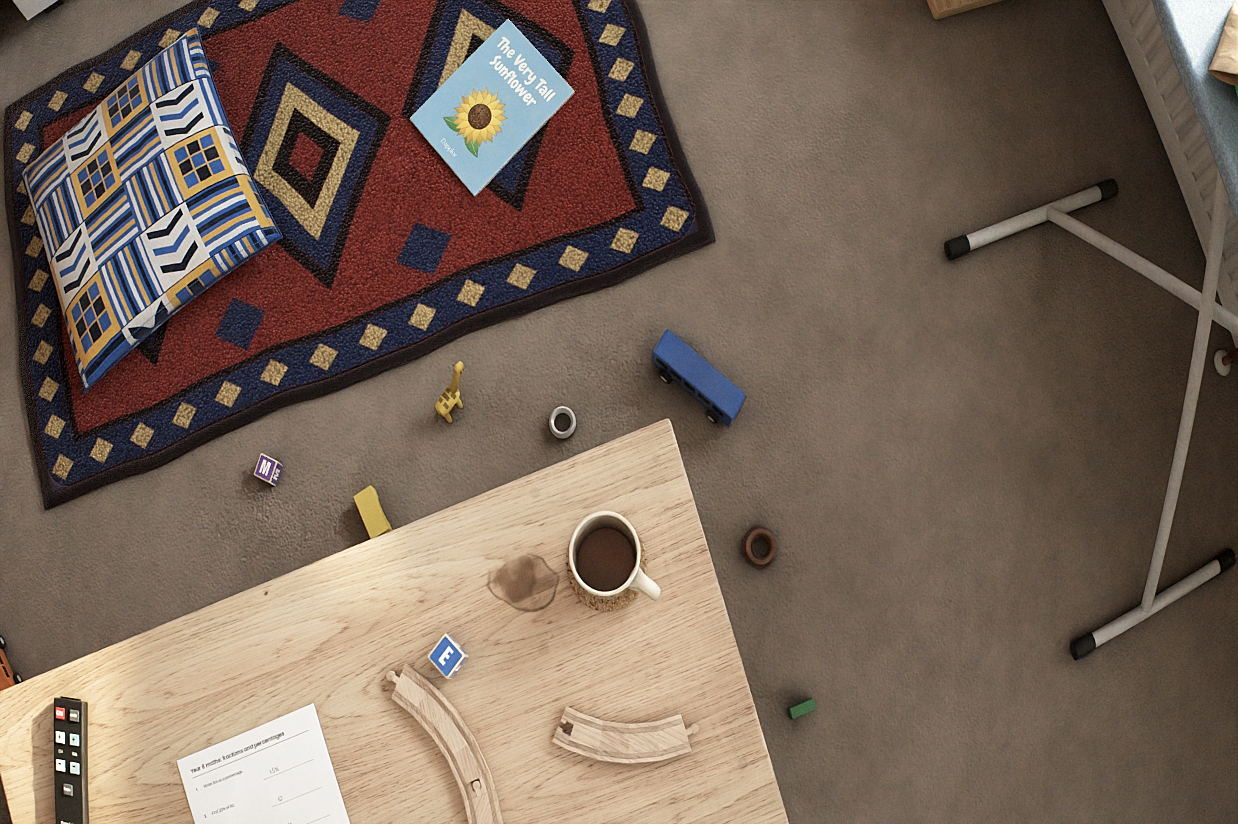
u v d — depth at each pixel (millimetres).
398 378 1859
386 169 1915
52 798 1316
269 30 1966
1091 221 1900
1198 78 1004
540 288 1872
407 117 1931
